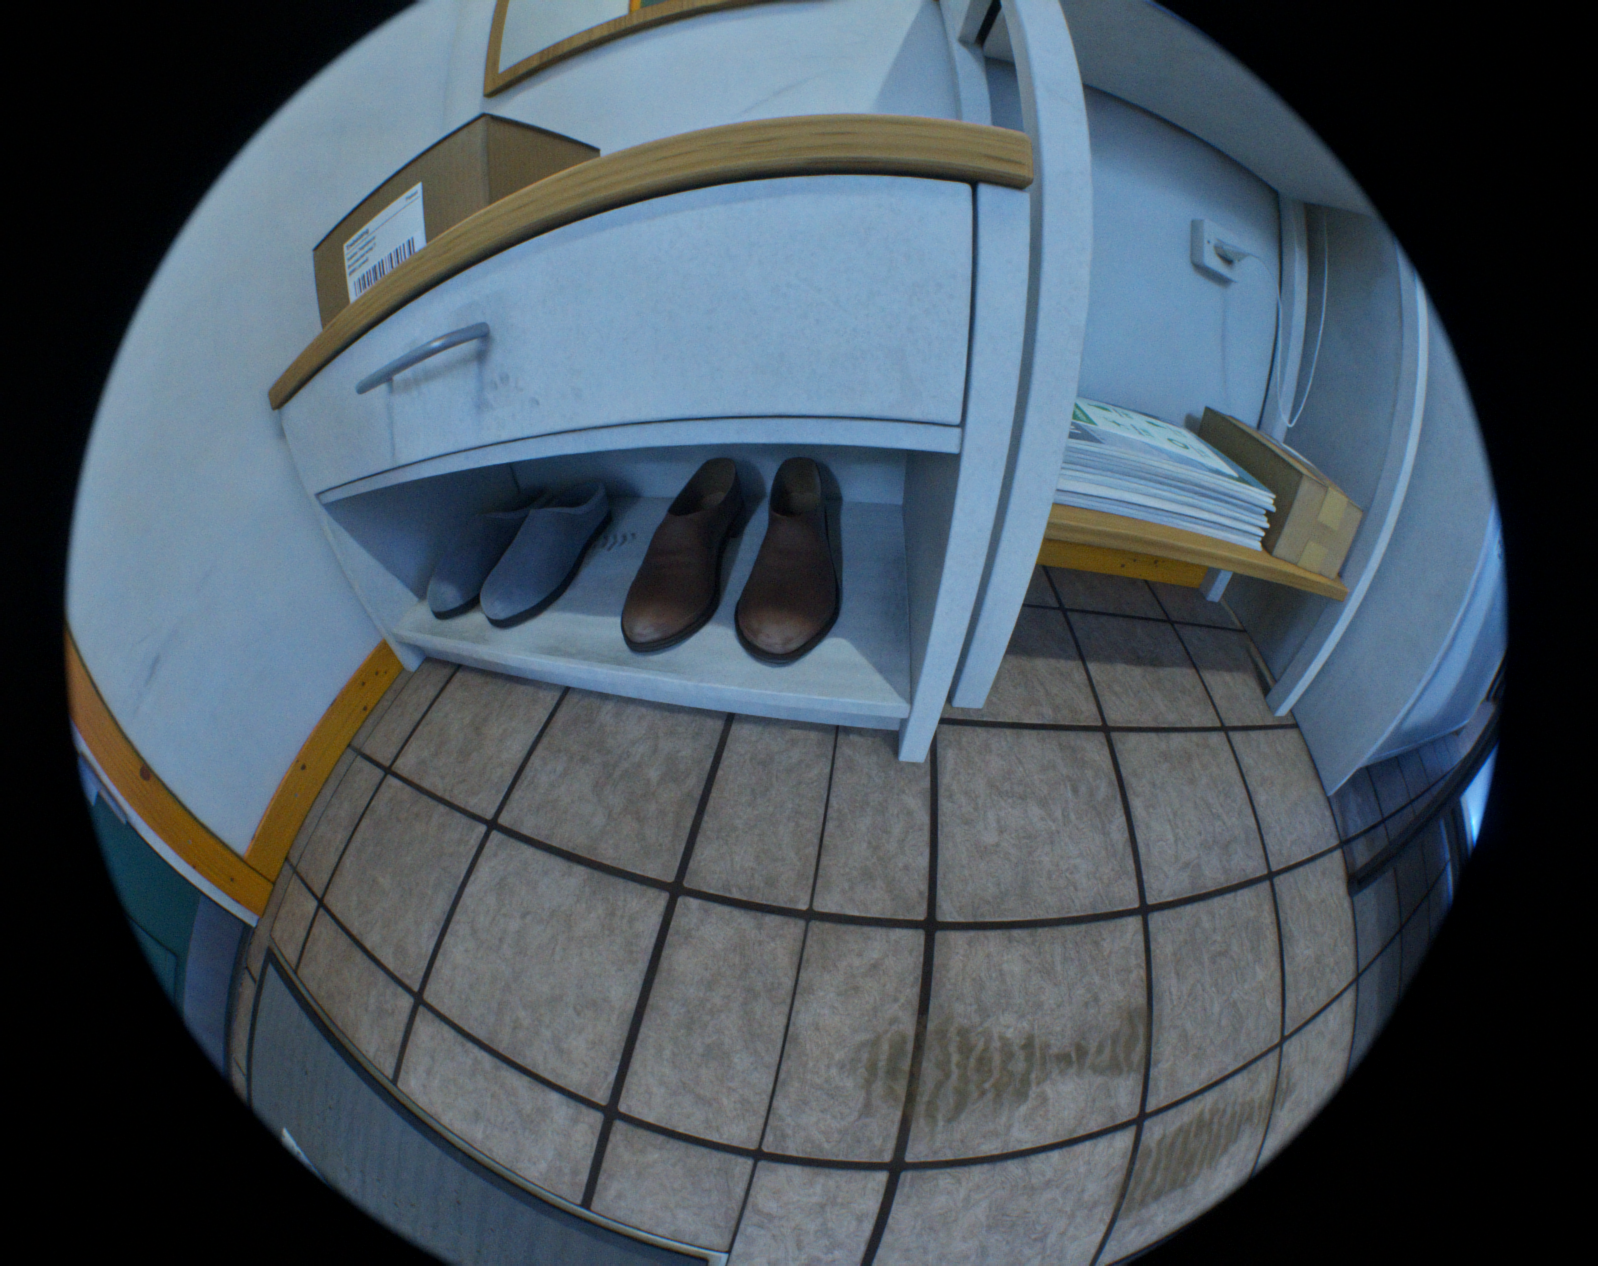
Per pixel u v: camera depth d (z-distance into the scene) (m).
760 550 0.447
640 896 0.310
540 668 0.421
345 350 0.193
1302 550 0.240
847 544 0.538
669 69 0.230
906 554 0.511
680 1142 0.154
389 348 0.196
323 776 0.353
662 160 0.122
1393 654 0.151
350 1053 0.118
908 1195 0.109
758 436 0.230
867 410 0.203
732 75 0.242
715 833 0.355
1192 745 0.360
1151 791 0.333
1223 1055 0.104
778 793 0.383
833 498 0.641
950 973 0.251
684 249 0.160
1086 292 0.180
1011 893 0.292
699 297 0.176
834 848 0.341
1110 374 0.424
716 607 0.454
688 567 0.437
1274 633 0.409
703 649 0.414
